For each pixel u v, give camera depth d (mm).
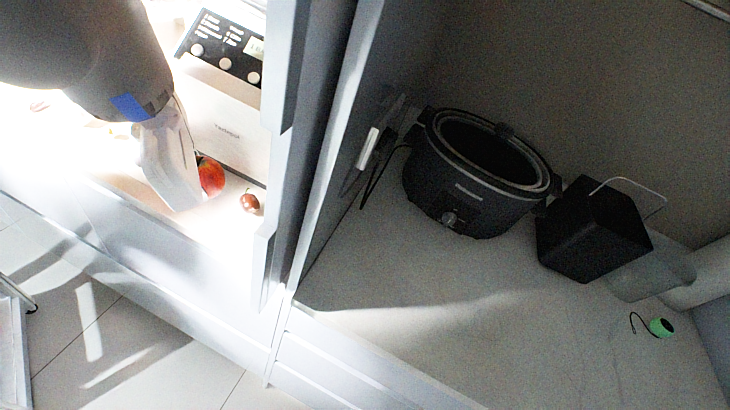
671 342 721
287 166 278
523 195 600
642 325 729
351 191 588
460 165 606
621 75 653
